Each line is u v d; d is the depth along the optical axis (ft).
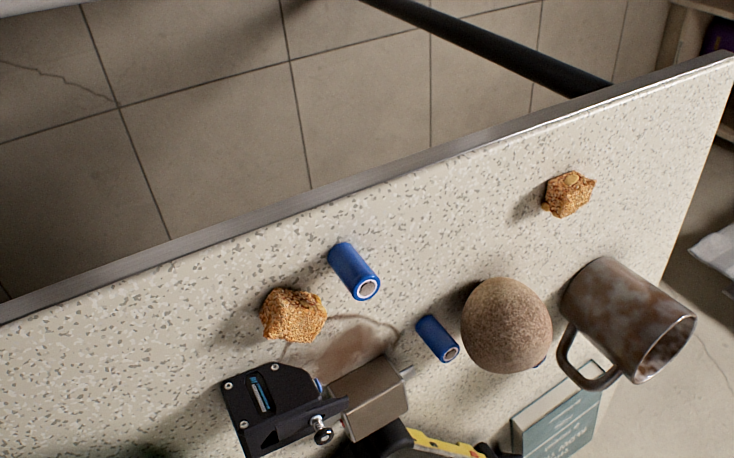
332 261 0.990
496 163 1.108
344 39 3.382
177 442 1.089
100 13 2.602
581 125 1.184
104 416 0.948
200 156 3.329
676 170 1.539
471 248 1.228
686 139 1.469
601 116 1.203
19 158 2.776
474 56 3.990
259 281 0.959
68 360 0.842
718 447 2.605
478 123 4.404
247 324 1.003
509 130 1.119
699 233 3.922
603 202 1.419
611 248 1.594
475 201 1.142
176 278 0.864
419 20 2.358
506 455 2.002
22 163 2.798
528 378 1.817
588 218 1.425
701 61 1.365
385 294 1.162
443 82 3.981
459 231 1.171
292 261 0.973
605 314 1.462
